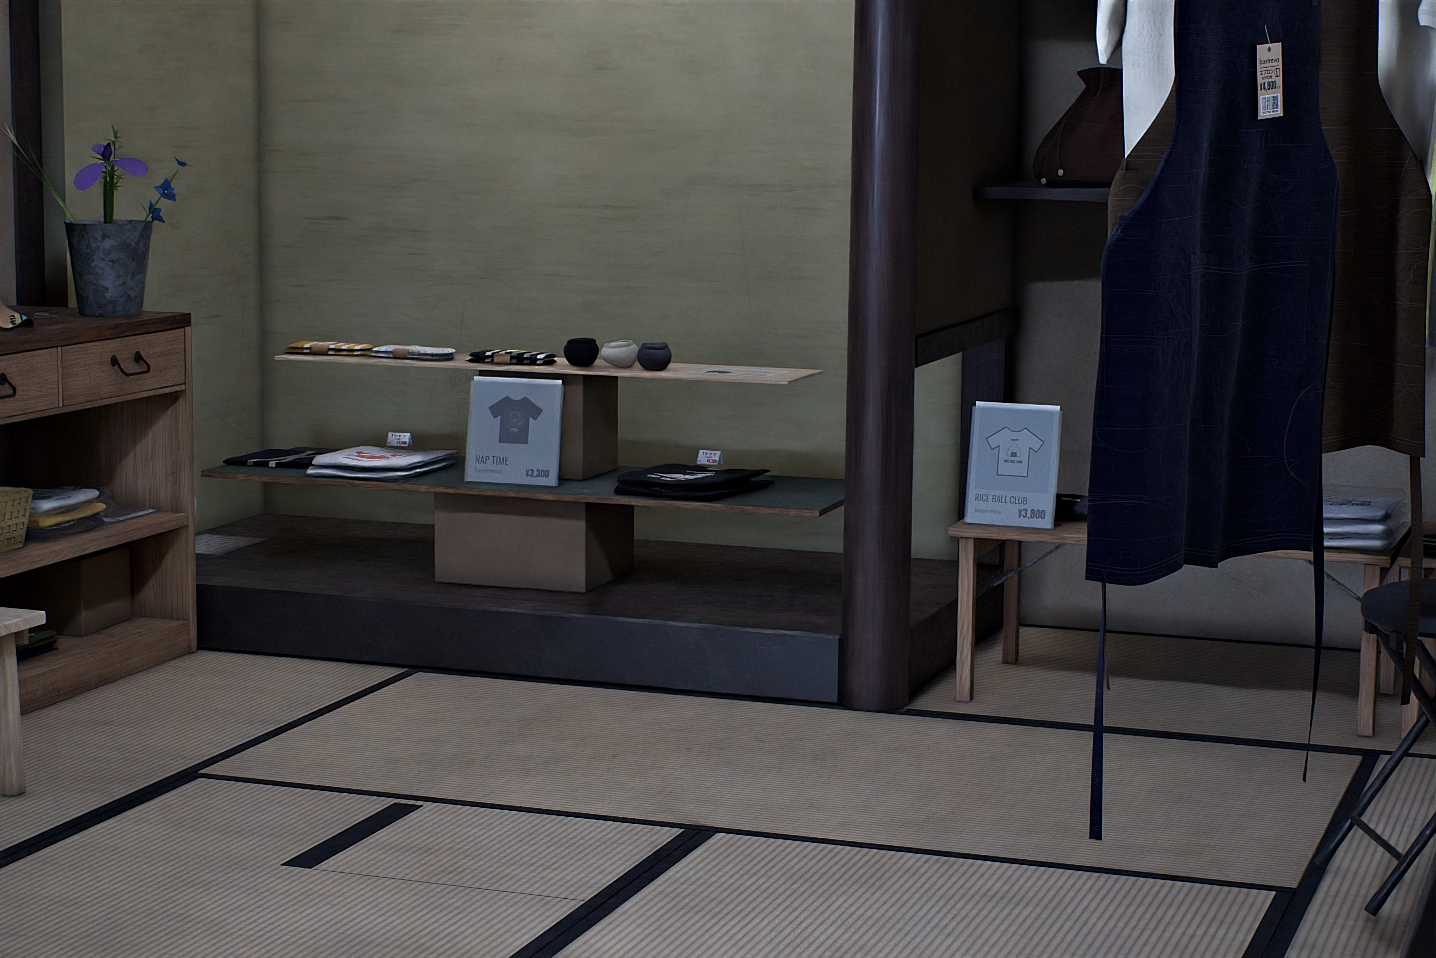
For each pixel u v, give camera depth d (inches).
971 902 160.77
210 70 254.36
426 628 222.50
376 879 164.05
